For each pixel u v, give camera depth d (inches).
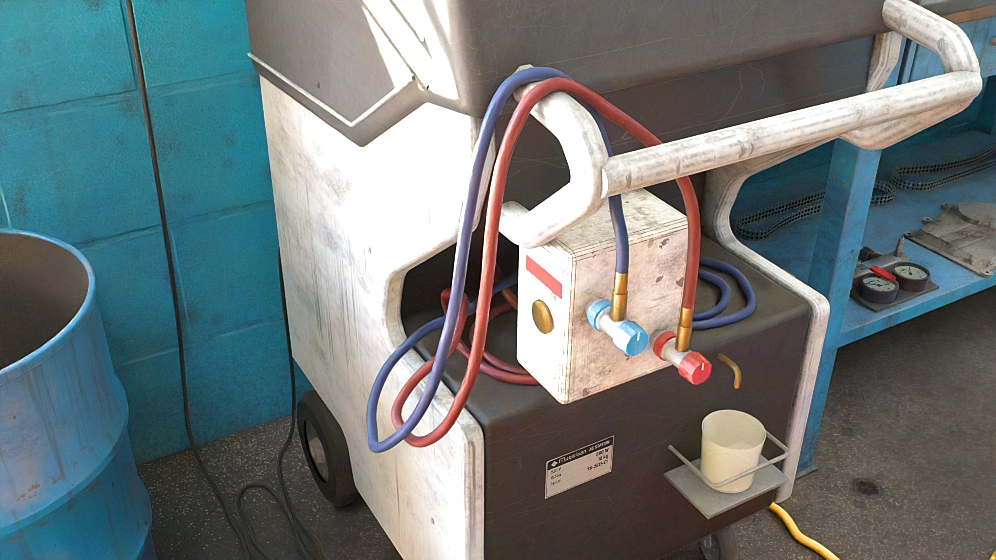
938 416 77.18
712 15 39.26
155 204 63.04
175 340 68.15
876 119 38.72
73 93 57.52
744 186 90.80
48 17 55.05
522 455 47.28
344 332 55.83
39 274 54.05
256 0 52.83
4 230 53.06
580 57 36.74
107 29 56.89
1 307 55.53
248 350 71.51
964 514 68.36
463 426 45.04
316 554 64.53
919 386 80.33
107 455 49.58
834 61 45.31
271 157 59.56
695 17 38.87
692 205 37.59
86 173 59.96
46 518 47.03
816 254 63.26
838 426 76.00
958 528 67.25
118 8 56.68
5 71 55.18
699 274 55.71
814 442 70.45
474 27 34.47
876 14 43.62
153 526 66.38
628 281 39.39
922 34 42.27
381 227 46.60
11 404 43.70
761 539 66.16
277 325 71.80
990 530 67.14
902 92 39.25
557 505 50.37
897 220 83.90
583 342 39.66
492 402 46.48
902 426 76.11
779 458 52.19
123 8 56.93
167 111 60.74
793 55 43.79
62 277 53.34
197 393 70.97
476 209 39.17
